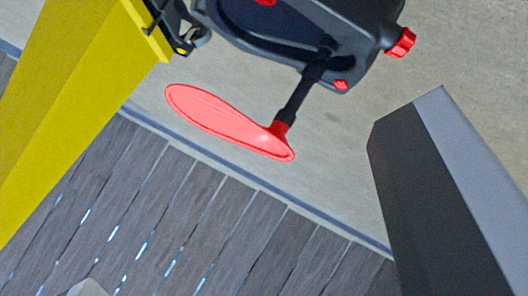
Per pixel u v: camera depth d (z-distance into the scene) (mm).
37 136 1661
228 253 2701
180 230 2742
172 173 2782
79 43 1653
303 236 2669
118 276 2751
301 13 1215
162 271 2728
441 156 52
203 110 1338
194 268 2711
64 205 2827
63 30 1704
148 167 2800
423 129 58
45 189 1772
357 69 1279
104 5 1639
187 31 1817
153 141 2813
